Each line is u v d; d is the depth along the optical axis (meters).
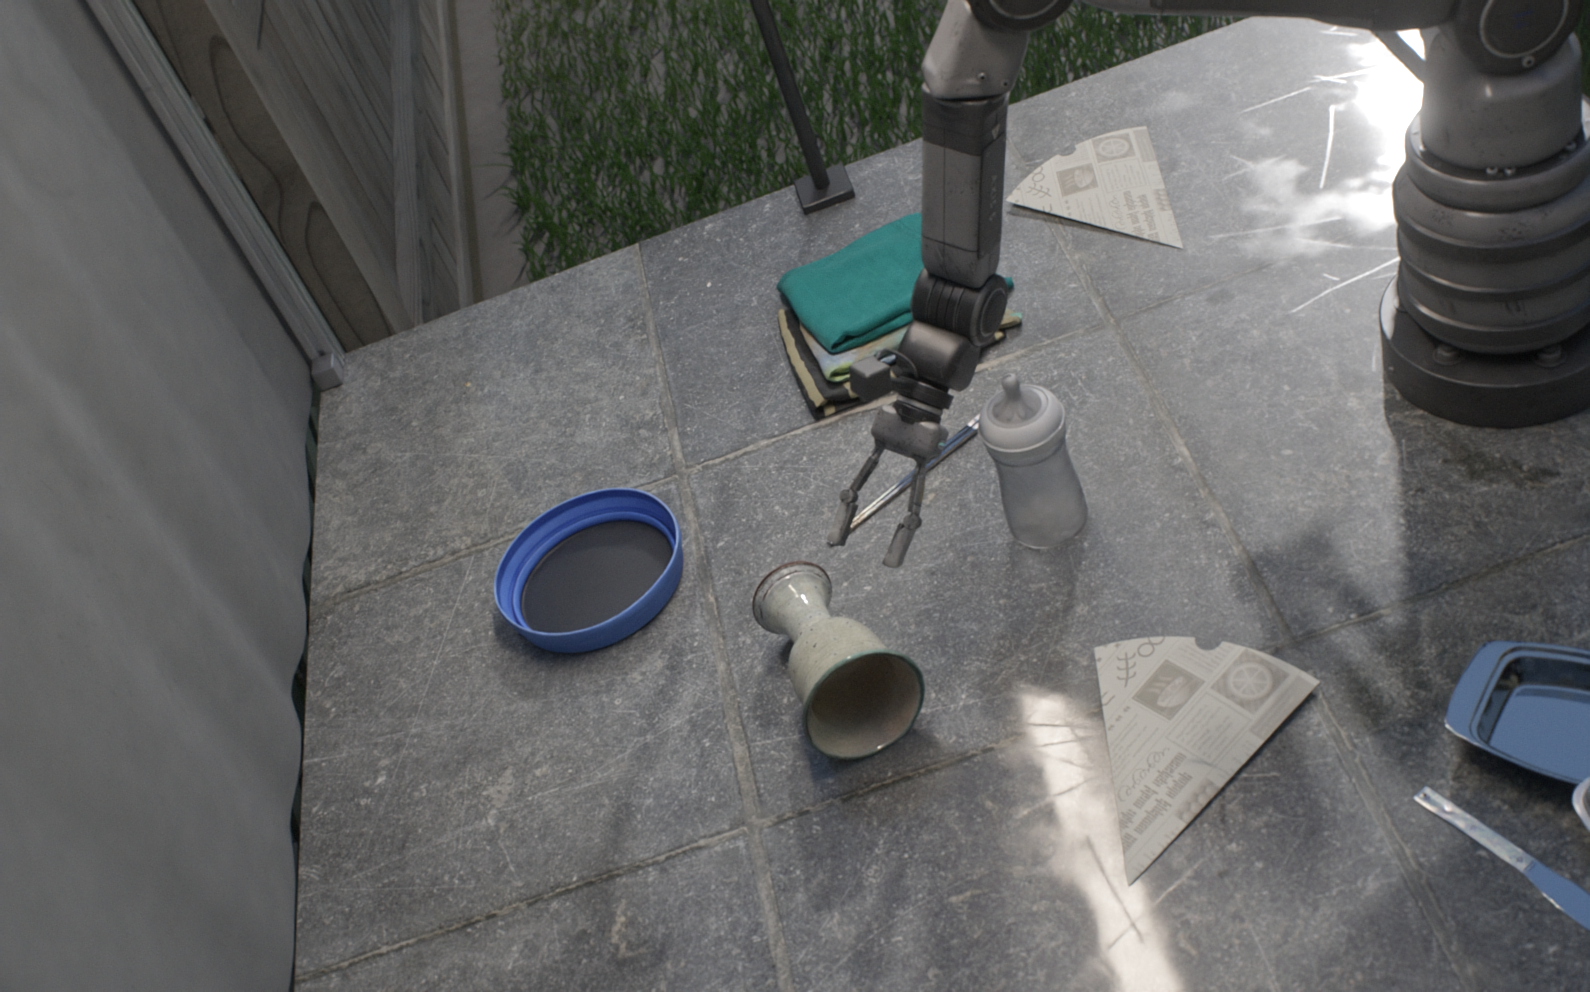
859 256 1.756
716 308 1.827
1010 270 1.717
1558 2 1.168
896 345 1.646
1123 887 1.193
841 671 1.388
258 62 2.245
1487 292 1.307
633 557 1.584
